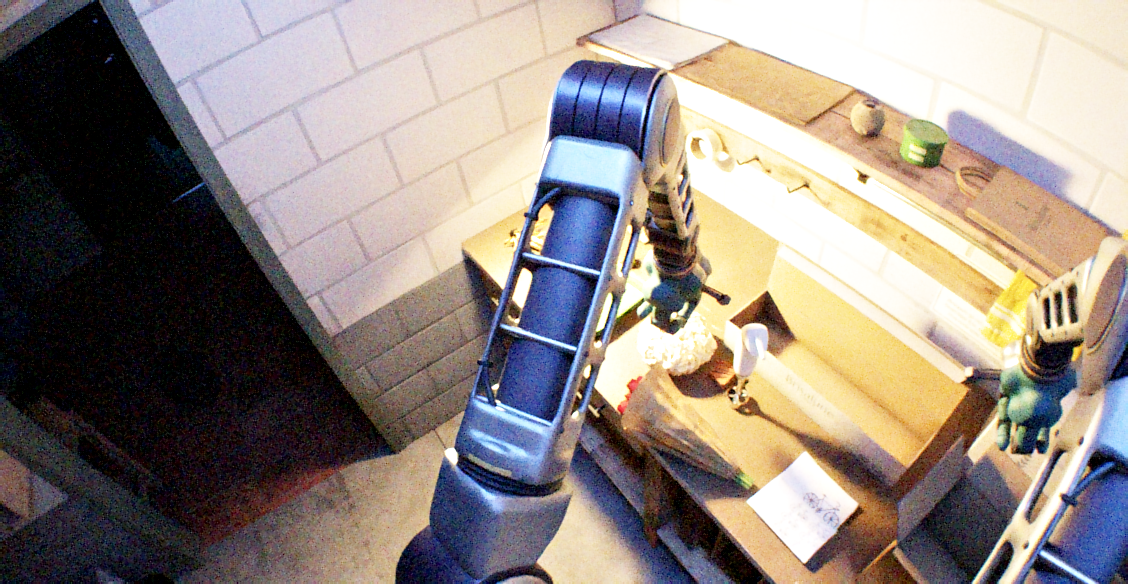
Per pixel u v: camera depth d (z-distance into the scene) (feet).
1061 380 1.733
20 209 12.807
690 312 3.661
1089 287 0.928
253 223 4.920
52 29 26.734
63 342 12.339
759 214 5.360
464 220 6.252
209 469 8.569
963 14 2.433
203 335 11.003
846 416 3.528
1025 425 1.911
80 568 6.078
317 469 8.156
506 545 1.475
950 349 3.825
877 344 3.601
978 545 2.607
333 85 4.600
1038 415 1.804
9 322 13.663
